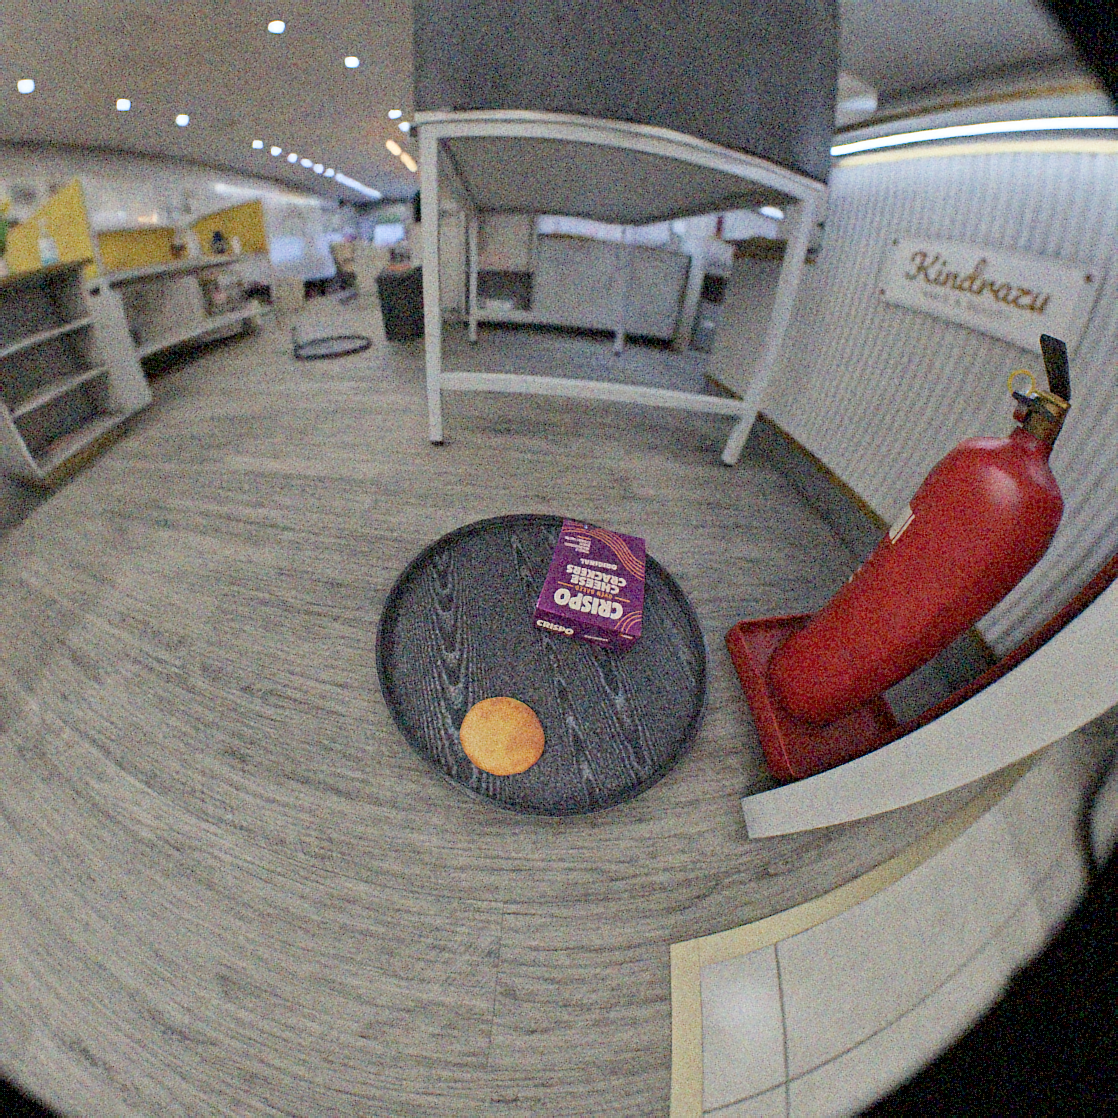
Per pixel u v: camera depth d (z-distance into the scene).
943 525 0.153
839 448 0.639
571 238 1.963
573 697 0.409
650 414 1.218
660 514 0.737
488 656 0.470
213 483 0.846
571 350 2.006
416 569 0.608
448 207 2.841
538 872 0.233
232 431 1.117
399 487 0.834
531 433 1.065
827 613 0.301
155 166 2.328
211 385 1.619
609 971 0.129
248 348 2.364
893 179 0.298
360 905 0.200
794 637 0.358
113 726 0.307
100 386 1.047
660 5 0.268
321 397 1.350
